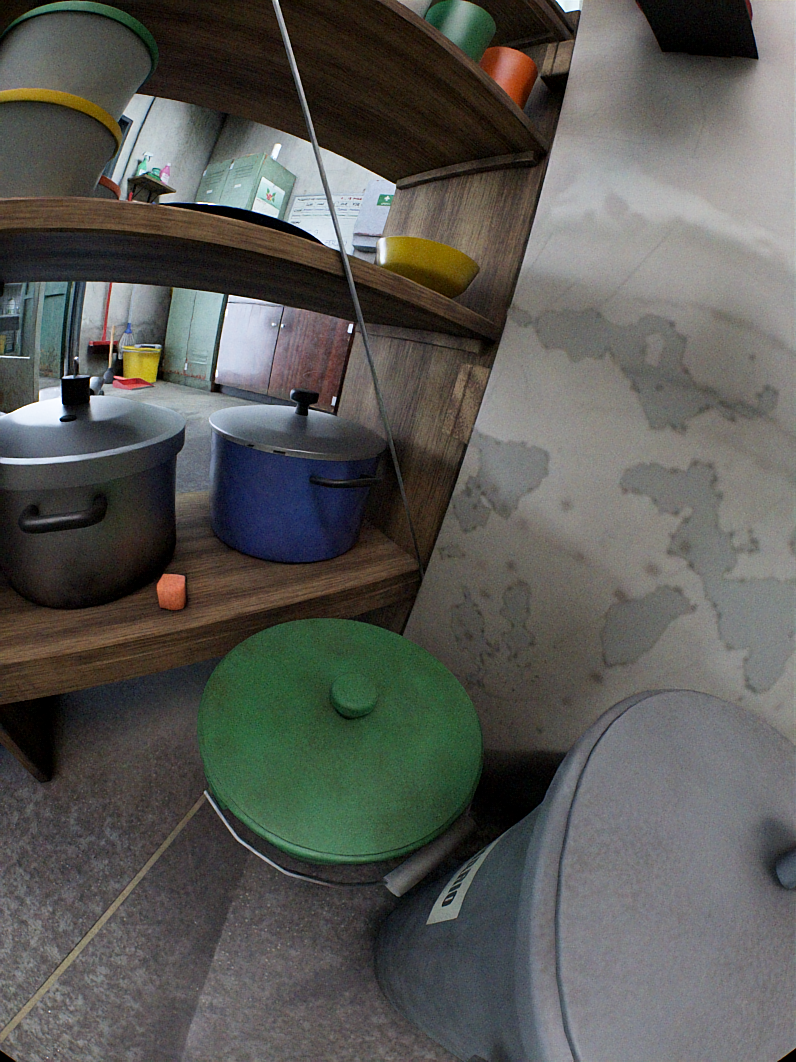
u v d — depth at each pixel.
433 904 0.133
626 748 0.099
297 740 0.206
